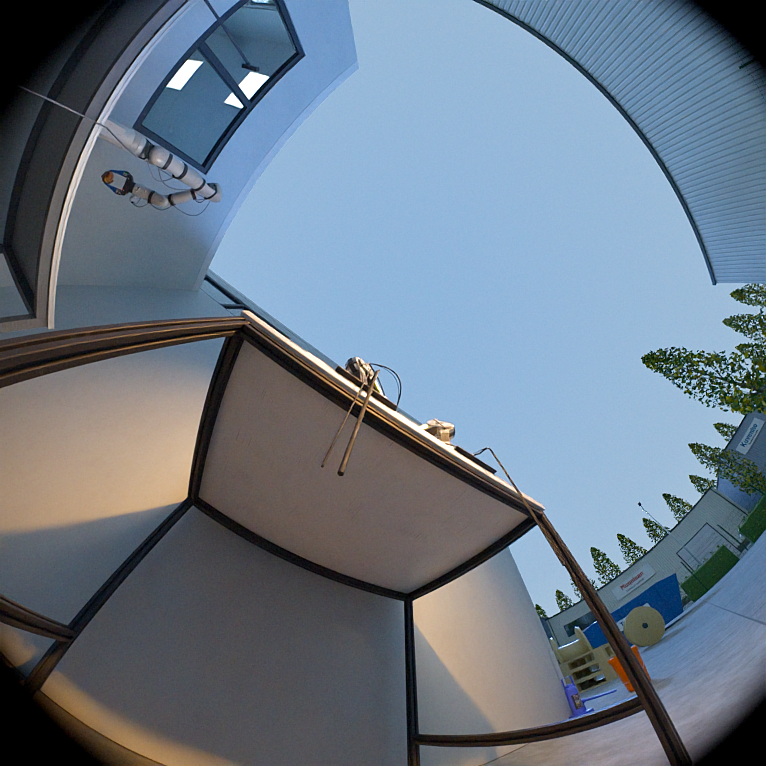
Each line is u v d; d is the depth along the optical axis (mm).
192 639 315
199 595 442
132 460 589
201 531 627
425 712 415
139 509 495
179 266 1619
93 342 129
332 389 473
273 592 626
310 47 770
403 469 583
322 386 479
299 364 455
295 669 415
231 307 2484
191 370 1231
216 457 583
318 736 234
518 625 1066
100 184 511
